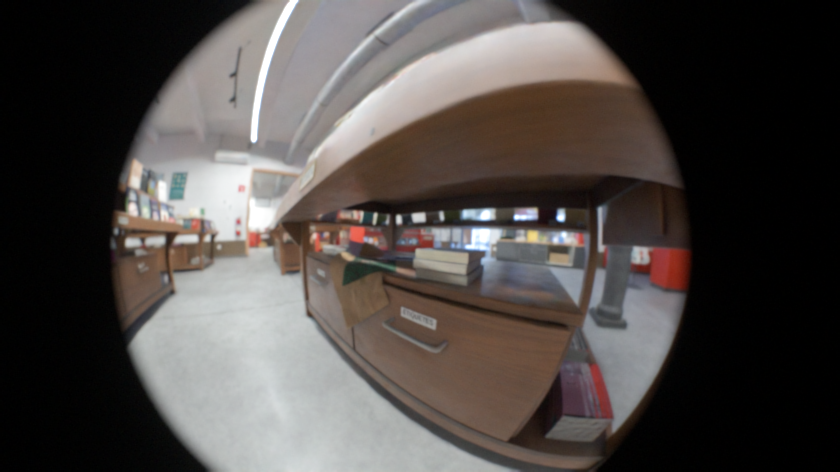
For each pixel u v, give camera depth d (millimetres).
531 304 195
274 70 1126
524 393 165
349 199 378
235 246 3106
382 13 695
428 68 83
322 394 402
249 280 1509
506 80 51
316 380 460
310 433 246
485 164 165
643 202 140
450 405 260
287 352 575
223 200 2709
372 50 1032
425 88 88
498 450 167
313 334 763
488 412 202
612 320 493
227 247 2931
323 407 350
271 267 2351
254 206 6429
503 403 186
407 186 278
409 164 187
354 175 223
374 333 425
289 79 1577
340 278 523
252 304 955
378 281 399
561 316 155
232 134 2404
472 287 296
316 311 797
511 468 124
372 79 2002
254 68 993
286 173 3949
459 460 192
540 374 155
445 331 274
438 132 117
